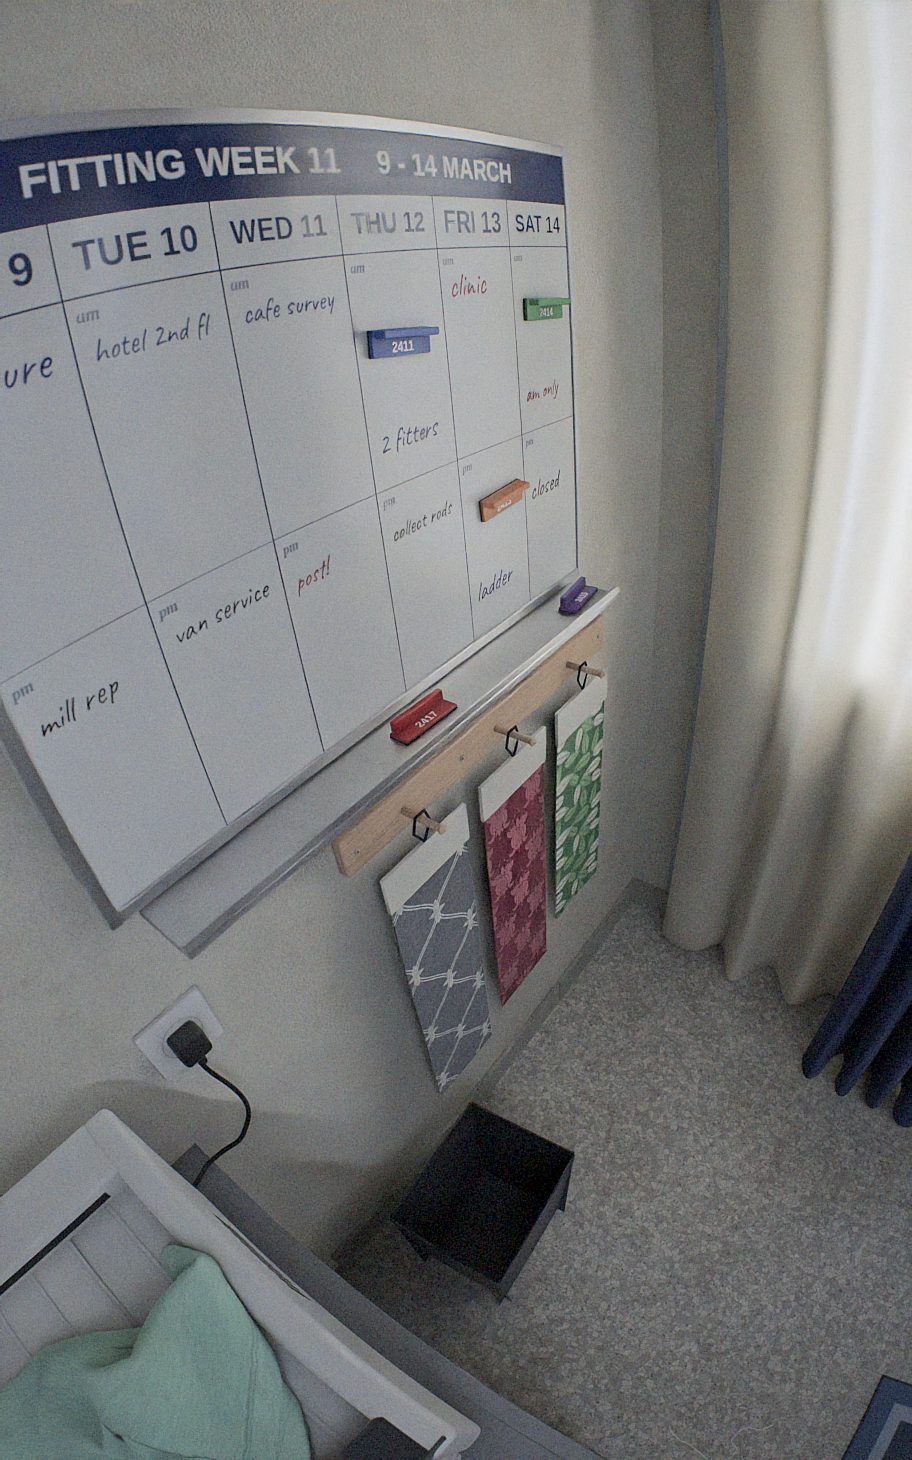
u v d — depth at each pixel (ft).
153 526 1.528
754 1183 3.890
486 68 1.823
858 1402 2.573
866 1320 2.988
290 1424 1.054
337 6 1.329
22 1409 0.970
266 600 1.880
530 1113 4.522
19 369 1.146
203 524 1.639
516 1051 4.828
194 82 1.177
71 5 0.861
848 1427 2.459
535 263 2.320
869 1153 3.889
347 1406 1.123
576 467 2.986
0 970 1.537
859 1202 3.630
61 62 0.928
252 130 1.307
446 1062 3.593
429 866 2.796
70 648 1.450
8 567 1.274
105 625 1.505
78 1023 1.780
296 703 2.093
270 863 1.937
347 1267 3.697
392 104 1.624
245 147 1.315
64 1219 1.403
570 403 2.805
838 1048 4.364
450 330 2.099
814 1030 4.746
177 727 1.762
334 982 2.779
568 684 3.701
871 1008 4.072
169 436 1.480
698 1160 4.088
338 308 1.727
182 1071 2.185
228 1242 1.383
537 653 2.699
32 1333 1.191
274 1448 0.995
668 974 5.351
